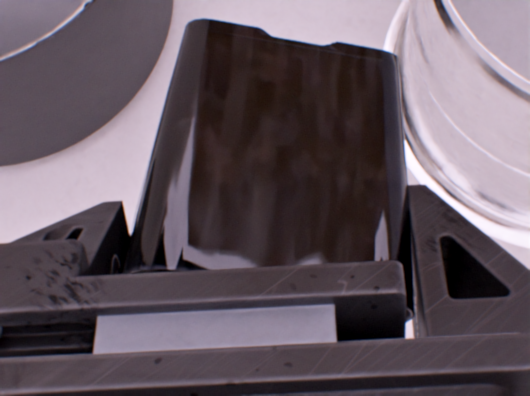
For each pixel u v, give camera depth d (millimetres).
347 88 253
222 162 239
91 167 572
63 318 202
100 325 200
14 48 547
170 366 189
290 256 234
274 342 195
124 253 255
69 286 203
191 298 199
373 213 241
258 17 595
